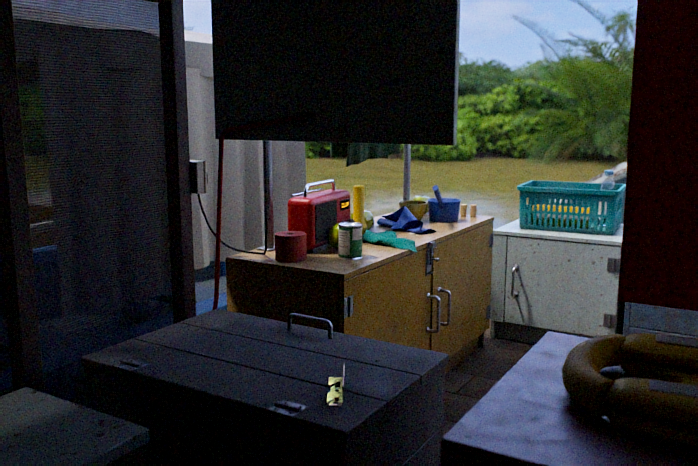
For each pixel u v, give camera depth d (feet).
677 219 3.938
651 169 3.960
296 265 5.696
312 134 5.060
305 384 4.032
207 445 3.987
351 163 7.375
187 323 5.202
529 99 72.871
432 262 6.760
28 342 4.585
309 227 6.088
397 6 4.547
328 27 4.849
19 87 4.555
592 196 8.337
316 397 3.847
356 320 5.645
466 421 2.962
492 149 69.974
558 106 72.686
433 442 4.496
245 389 3.960
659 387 2.847
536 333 8.788
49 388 4.954
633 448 2.723
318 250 6.315
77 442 3.564
